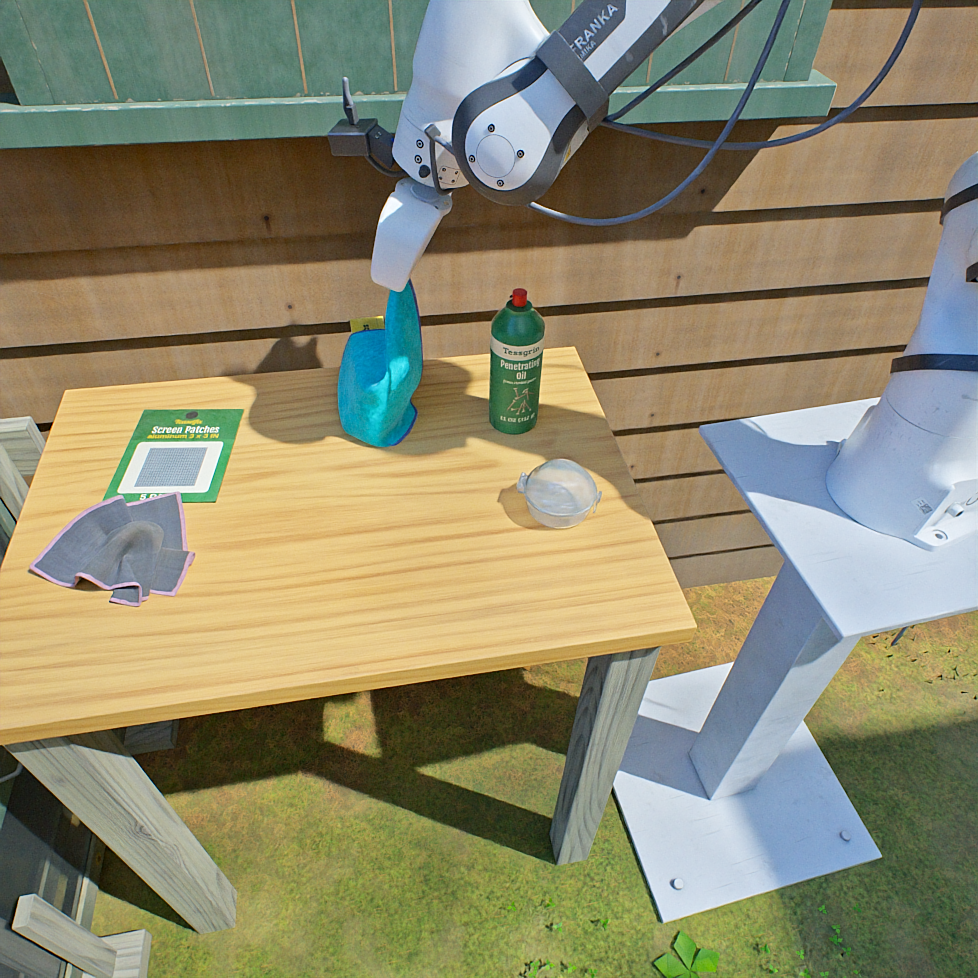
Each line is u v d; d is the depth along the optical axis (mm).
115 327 1044
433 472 925
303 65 808
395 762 1485
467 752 1504
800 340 1301
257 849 1363
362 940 1265
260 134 839
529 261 1094
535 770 1482
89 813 868
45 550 799
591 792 1120
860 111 1025
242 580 799
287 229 987
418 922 1286
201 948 1250
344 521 863
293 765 1475
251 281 1036
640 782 1458
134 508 865
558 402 1030
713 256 1146
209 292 1036
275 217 974
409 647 747
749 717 1220
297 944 1258
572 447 965
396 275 752
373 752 1499
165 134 821
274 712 1554
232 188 940
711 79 900
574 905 1312
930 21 953
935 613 769
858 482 846
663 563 833
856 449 851
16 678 710
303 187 955
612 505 894
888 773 1498
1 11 727
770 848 1378
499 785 1459
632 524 873
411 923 1285
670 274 1153
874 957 1268
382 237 730
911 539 835
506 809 1426
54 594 780
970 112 1056
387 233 727
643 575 820
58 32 748
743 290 1197
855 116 1029
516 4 628
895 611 770
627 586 808
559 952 1260
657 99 892
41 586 787
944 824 1430
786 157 1050
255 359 1129
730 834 1393
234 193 945
